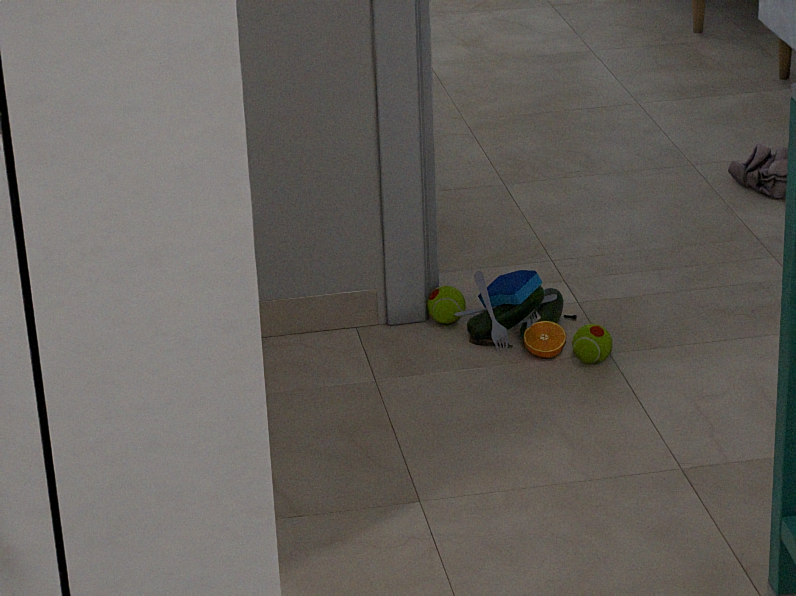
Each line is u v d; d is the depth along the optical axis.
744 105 4.427
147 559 0.905
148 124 0.820
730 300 3.507
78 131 0.816
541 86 4.601
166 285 0.851
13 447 0.870
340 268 3.418
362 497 2.939
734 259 3.667
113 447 0.879
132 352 0.861
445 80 4.669
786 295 2.342
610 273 3.632
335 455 3.057
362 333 3.445
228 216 0.843
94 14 0.797
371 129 3.323
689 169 4.088
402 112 3.305
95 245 0.838
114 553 0.901
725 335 3.381
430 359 3.343
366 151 3.338
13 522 0.885
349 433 3.119
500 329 3.372
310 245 3.391
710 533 2.809
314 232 3.382
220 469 0.892
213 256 0.849
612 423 3.114
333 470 3.015
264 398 0.882
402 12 3.234
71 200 0.828
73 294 0.845
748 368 3.266
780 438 2.420
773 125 4.304
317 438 3.109
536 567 2.747
